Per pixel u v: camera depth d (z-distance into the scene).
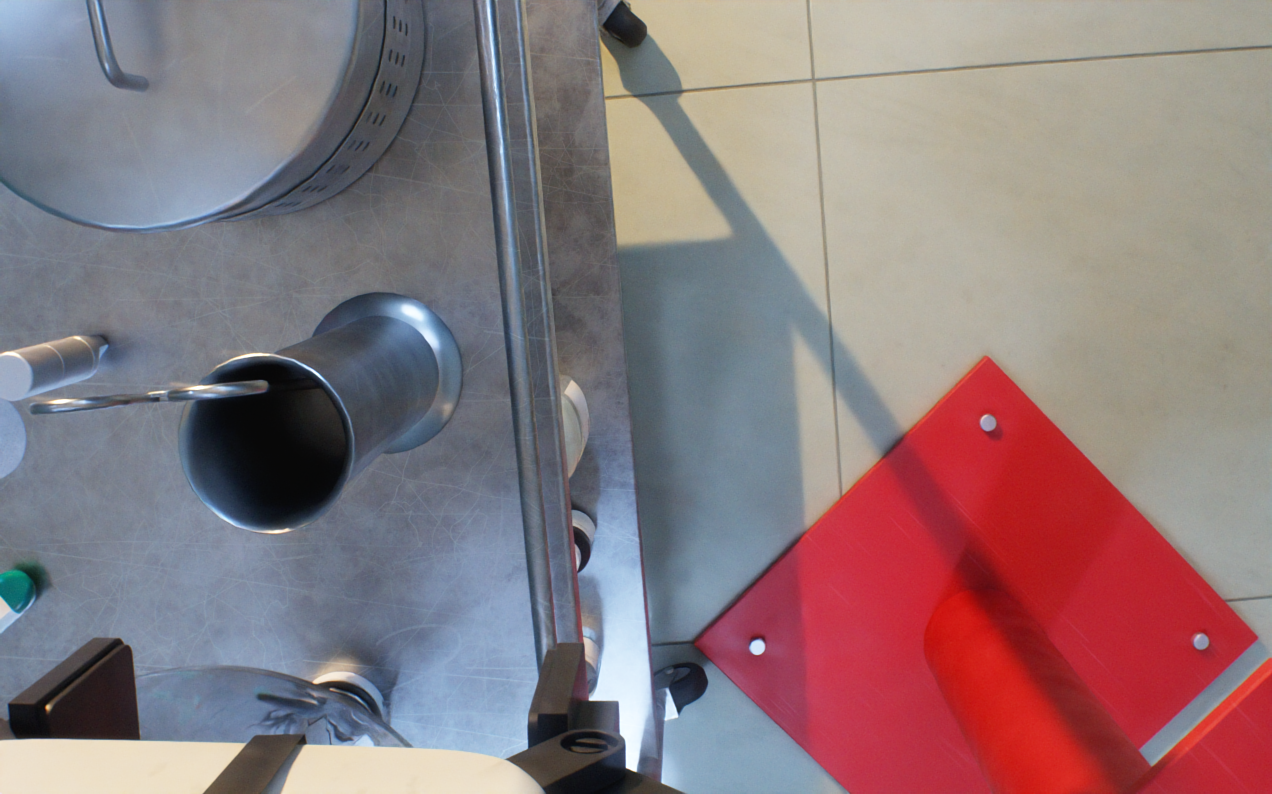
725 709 1.536
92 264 0.622
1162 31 1.400
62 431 0.635
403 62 0.555
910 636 1.497
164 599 0.645
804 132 1.437
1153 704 1.495
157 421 0.632
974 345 1.461
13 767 0.191
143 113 0.467
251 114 0.468
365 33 0.489
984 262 1.447
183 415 0.445
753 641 1.497
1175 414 1.460
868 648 1.502
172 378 0.628
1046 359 1.459
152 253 0.620
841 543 1.486
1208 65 1.403
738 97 1.435
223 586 0.642
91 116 0.468
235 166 0.472
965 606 1.441
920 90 1.424
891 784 1.524
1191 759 0.729
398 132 0.606
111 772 0.187
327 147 0.511
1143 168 1.423
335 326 0.614
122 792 0.179
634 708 1.290
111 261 0.622
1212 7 1.394
